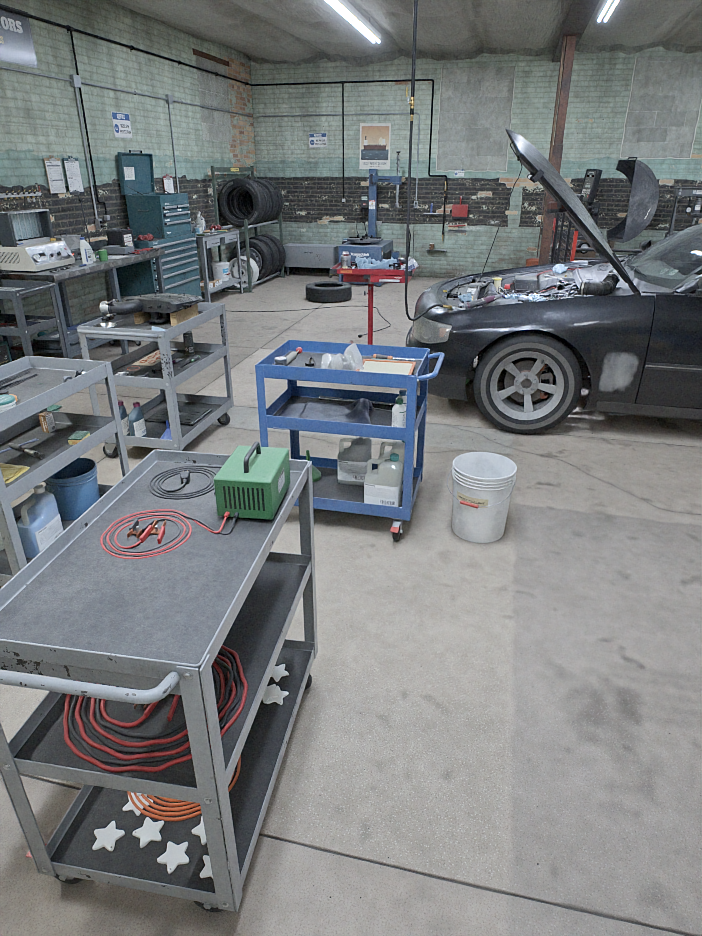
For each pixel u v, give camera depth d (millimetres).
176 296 3824
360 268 5630
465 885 1582
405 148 9699
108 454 3915
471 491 2921
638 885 1577
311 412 3097
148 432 3955
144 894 1558
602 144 9058
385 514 3002
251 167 9737
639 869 1613
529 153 3740
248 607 1812
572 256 6831
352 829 1716
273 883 1584
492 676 2238
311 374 2778
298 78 9628
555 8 6477
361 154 9878
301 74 9593
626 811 1762
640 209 8344
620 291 4015
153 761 1333
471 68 9035
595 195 9360
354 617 2534
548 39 8030
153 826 1575
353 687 2191
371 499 3039
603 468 3793
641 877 1595
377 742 1980
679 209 9178
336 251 10298
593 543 3033
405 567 2852
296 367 2781
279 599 1846
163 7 6161
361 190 10124
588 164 9207
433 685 2199
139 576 1382
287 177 10305
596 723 2046
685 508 3346
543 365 4067
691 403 3884
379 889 1571
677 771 1879
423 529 3152
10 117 5240
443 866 1624
